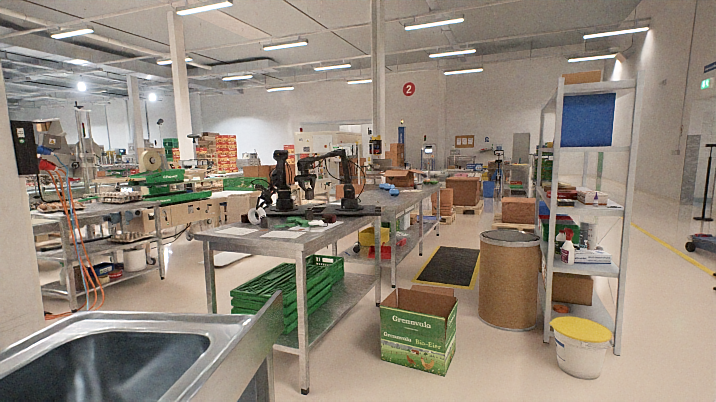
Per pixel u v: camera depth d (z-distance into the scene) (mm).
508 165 9688
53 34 10435
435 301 2419
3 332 2536
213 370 648
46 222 3498
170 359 991
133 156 20841
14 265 2570
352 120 20269
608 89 2207
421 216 4482
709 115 8331
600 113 2283
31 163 2610
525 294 2623
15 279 2579
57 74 17256
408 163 18419
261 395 1011
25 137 2580
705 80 7292
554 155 2329
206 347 957
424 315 2133
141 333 990
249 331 796
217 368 658
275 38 11563
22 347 910
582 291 2744
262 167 6450
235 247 2054
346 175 2662
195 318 1034
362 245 4155
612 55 13660
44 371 896
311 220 2440
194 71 18531
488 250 2692
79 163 4760
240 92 22659
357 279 3010
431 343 2144
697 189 8576
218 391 662
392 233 3431
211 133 21017
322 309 2452
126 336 996
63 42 13883
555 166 2335
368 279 3006
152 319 1041
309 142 8323
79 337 970
